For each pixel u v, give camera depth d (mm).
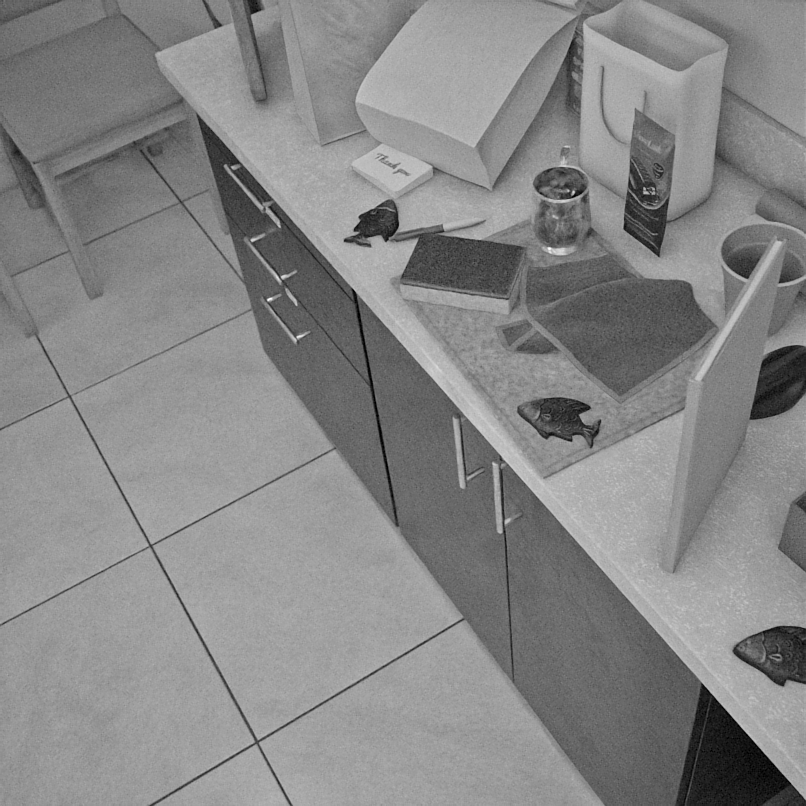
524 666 1843
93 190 3244
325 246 1590
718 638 1112
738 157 1579
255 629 2211
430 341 1430
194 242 3036
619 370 1355
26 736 2109
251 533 2367
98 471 2528
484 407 1347
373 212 1596
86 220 3152
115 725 2104
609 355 1369
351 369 1945
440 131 1533
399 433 1860
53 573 2353
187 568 2325
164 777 2025
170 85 2684
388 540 2317
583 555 1364
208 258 2984
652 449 1277
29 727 2121
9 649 2241
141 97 2660
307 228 1629
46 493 2501
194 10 3252
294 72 1736
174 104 2719
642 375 1345
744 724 1077
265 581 2283
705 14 1528
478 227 1569
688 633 1119
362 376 1901
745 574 1157
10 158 3048
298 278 1978
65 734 2103
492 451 1484
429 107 1552
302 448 2508
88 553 2378
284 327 2090
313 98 1679
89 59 2805
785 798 1882
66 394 2701
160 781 2021
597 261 1464
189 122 2775
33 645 2241
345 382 2027
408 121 1564
